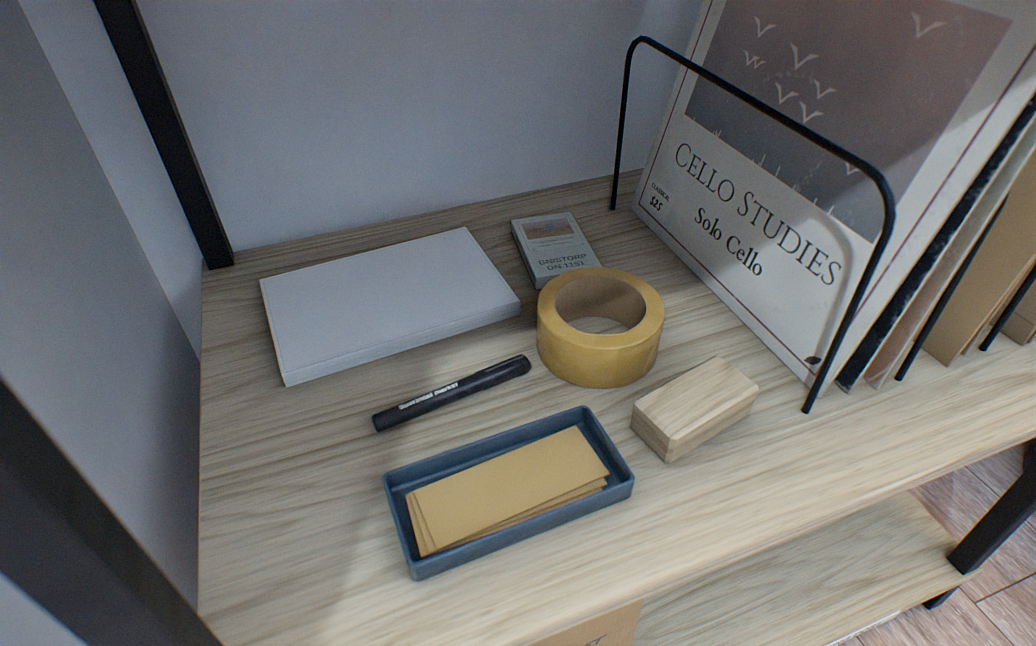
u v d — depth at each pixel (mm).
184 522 563
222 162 628
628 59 606
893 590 745
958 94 389
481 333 564
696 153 612
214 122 602
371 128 661
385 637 365
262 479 449
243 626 371
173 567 509
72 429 400
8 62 447
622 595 382
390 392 511
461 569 395
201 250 624
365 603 380
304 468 455
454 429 481
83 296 471
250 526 420
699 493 435
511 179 764
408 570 395
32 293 394
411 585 388
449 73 655
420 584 388
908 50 416
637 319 545
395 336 538
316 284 596
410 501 427
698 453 460
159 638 242
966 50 384
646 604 737
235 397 509
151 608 235
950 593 803
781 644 701
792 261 514
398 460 460
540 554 402
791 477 443
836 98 467
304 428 484
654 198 677
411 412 480
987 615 817
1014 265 464
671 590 750
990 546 712
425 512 417
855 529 806
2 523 180
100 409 449
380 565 398
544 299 524
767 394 503
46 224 440
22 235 401
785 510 423
